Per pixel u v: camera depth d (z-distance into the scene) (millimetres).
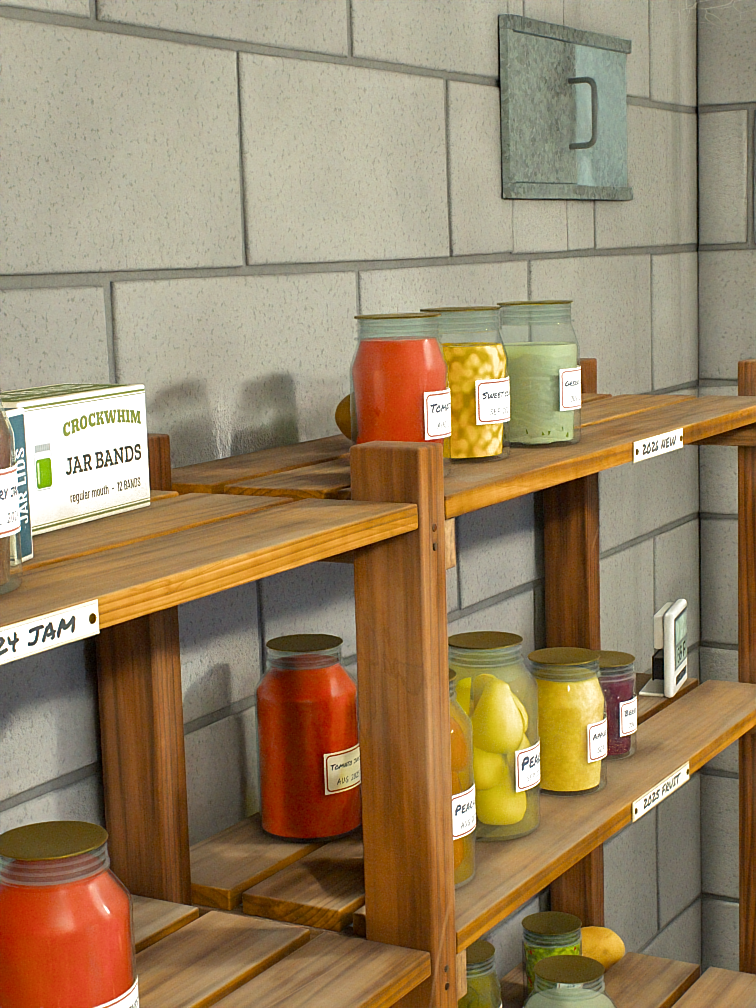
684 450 2667
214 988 1282
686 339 2652
